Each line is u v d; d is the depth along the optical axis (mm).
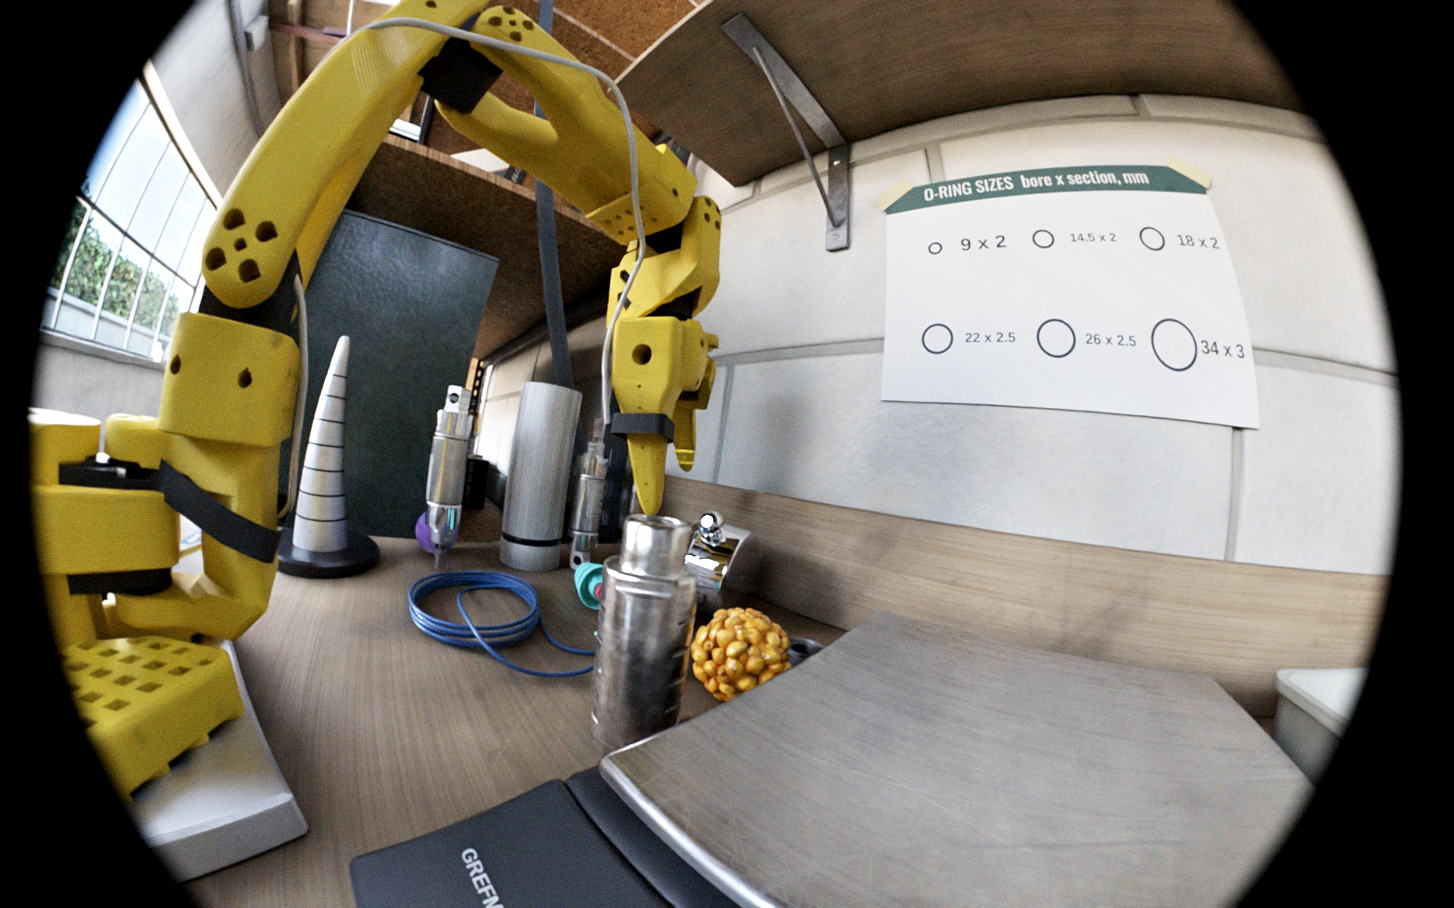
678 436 253
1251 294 71
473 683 119
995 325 219
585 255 478
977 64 170
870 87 238
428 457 336
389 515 305
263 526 51
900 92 233
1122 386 153
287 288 55
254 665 60
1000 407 217
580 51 364
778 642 147
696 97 288
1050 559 162
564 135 115
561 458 287
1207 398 107
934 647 133
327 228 72
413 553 233
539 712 115
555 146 123
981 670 108
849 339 309
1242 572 70
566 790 57
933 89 216
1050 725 67
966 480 229
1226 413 96
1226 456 96
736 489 337
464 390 223
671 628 103
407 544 247
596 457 306
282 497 75
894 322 277
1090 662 100
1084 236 166
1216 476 101
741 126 325
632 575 103
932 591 210
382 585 168
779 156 364
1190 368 116
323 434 160
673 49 228
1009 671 105
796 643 207
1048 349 192
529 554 271
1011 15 109
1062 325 184
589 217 167
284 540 143
